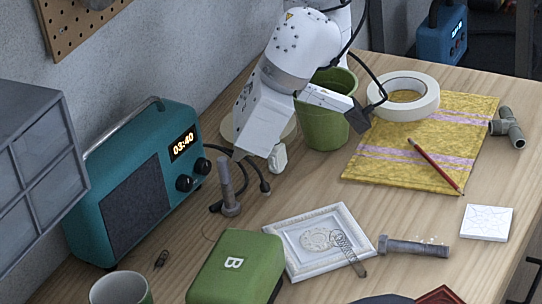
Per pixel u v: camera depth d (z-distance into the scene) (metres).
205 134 1.719
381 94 1.739
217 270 1.331
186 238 1.512
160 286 1.434
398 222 1.526
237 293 1.297
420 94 1.782
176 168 1.508
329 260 1.451
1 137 1.089
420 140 1.677
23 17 1.285
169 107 1.508
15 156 1.107
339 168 1.633
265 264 1.344
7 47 1.269
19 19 1.278
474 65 2.572
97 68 1.464
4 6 1.245
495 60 2.588
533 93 1.783
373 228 1.517
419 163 1.628
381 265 1.455
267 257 1.352
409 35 2.671
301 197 1.579
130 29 1.518
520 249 1.491
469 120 1.718
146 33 1.561
